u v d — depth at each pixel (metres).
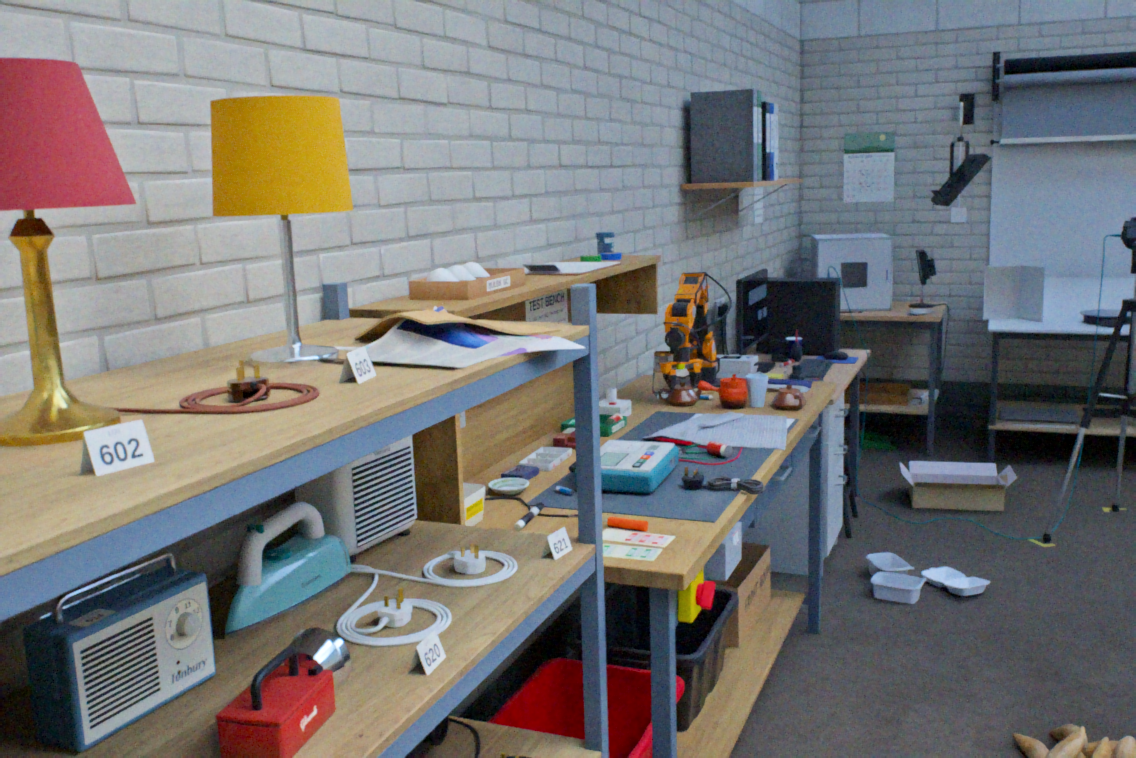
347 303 2.103
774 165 4.567
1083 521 4.917
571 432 2.992
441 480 2.159
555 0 3.108
